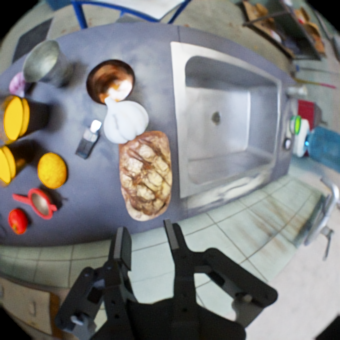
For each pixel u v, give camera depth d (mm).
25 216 196
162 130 277
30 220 217
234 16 725
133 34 164
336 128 915
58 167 197
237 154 574
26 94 123
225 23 775
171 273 248
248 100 509
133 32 161
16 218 159
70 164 229
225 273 59
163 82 235
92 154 242
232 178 413
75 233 290
